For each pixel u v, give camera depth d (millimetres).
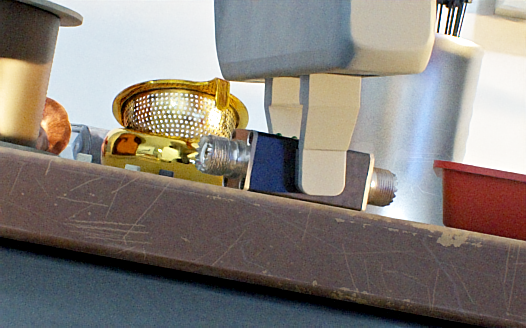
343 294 558
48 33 743
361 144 848
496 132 1091
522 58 1091
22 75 730
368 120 848
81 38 1118
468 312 554
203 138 625
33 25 732
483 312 553
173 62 1112
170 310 578
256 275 560
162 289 579
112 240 565
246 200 562
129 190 565
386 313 1036
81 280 582
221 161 619
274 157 623
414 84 843
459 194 648
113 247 565
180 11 1112
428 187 847
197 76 1110
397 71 552
